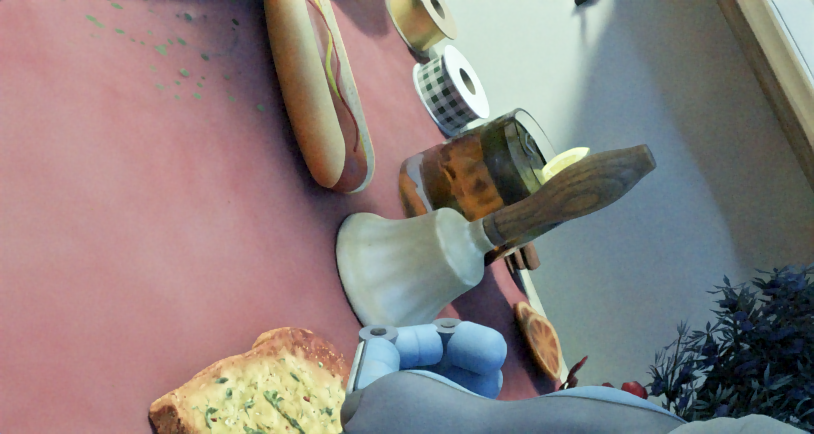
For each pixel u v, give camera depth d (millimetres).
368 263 355
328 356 294
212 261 281
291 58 365
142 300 242
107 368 219
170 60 311
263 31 392
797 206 523
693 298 559
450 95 551
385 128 476
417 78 566
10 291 202
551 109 617
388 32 559
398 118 503
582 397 155
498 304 515
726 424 136
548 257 617
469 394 170
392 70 532
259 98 360
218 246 287
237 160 322
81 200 238
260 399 250
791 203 525
